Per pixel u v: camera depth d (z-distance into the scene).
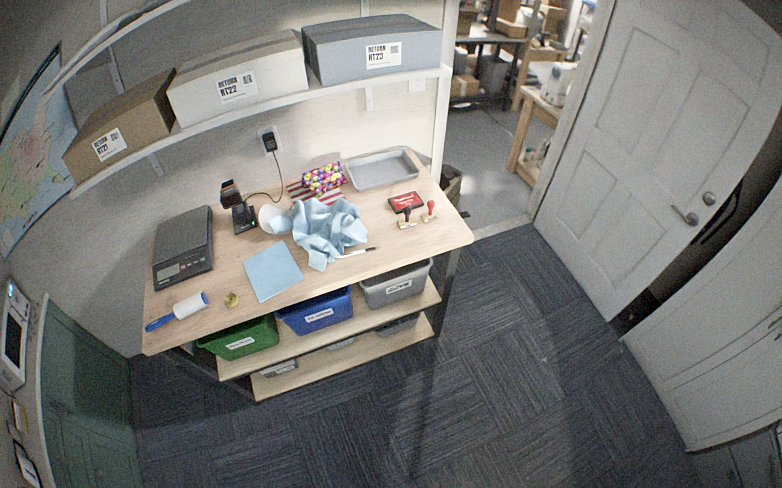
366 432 1.484
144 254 1.057
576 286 2.041
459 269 2.068
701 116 0.898
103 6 0.268
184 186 0.954
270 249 0.965
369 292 1.201
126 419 1.208
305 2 0.680
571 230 1.955
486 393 1.626
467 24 2.375
